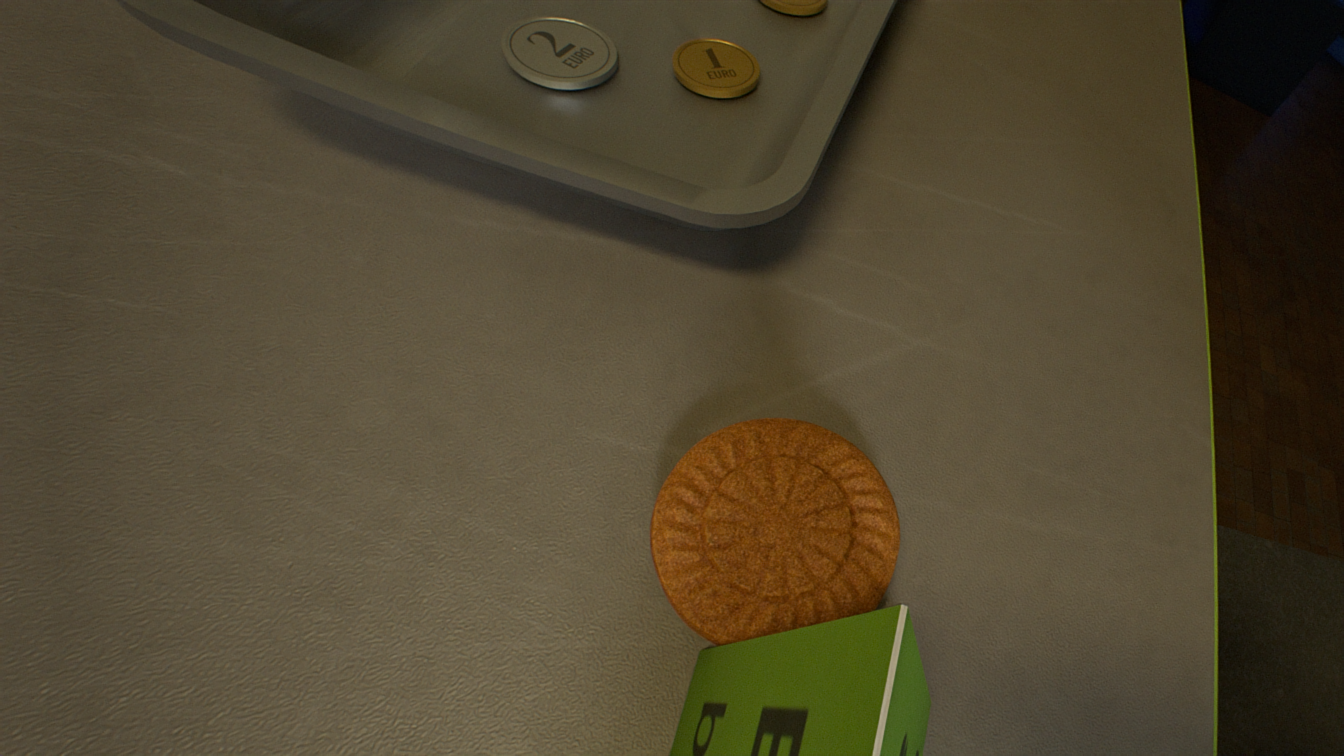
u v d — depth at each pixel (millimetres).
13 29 115
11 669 82
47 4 118
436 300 118
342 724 88
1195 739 135
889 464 138
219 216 111
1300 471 1509
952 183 181
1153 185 214
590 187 116
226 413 99
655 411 125
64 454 92
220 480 96
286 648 90
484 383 115
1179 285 196
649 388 126
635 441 121
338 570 96
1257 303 1726
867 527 117
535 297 126
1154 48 261
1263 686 1224
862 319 151
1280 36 1998
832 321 148
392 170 126
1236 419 1504
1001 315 166
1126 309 183
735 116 161
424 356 113
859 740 52
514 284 125
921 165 180
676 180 120
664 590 103
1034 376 161
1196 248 207
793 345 142
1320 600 1365
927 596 129
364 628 94
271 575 93
